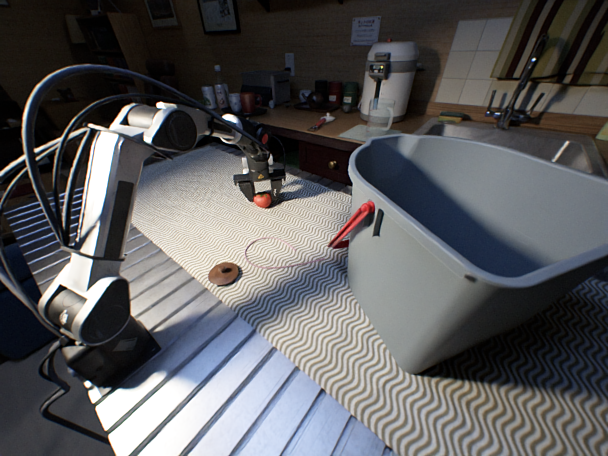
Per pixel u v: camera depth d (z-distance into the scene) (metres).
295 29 1.420
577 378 0.367
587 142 0.852
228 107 1.374
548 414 0.333
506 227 0.430
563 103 0.935
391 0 1.095
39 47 2.613
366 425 0.326
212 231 0.667
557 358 0.389
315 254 0.587
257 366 0.391
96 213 0.307
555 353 0.395
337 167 1.078
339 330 0.432
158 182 0.910
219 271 0.530
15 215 0.751
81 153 0.305
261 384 0.368
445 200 0.515
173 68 2.083
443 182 0.501
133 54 2.306
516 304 0.262
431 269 0.251
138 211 0.754
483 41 0.979
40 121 2.803
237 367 0.387
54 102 2.789
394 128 1.048
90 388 0.369
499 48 0.962
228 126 0.437
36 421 0.953
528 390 0.355
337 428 0.325
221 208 0.759
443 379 0.368
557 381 0.364
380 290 0.370
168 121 0.331
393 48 0.936
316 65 1.451
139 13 2.205
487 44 0.976
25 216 0.745
